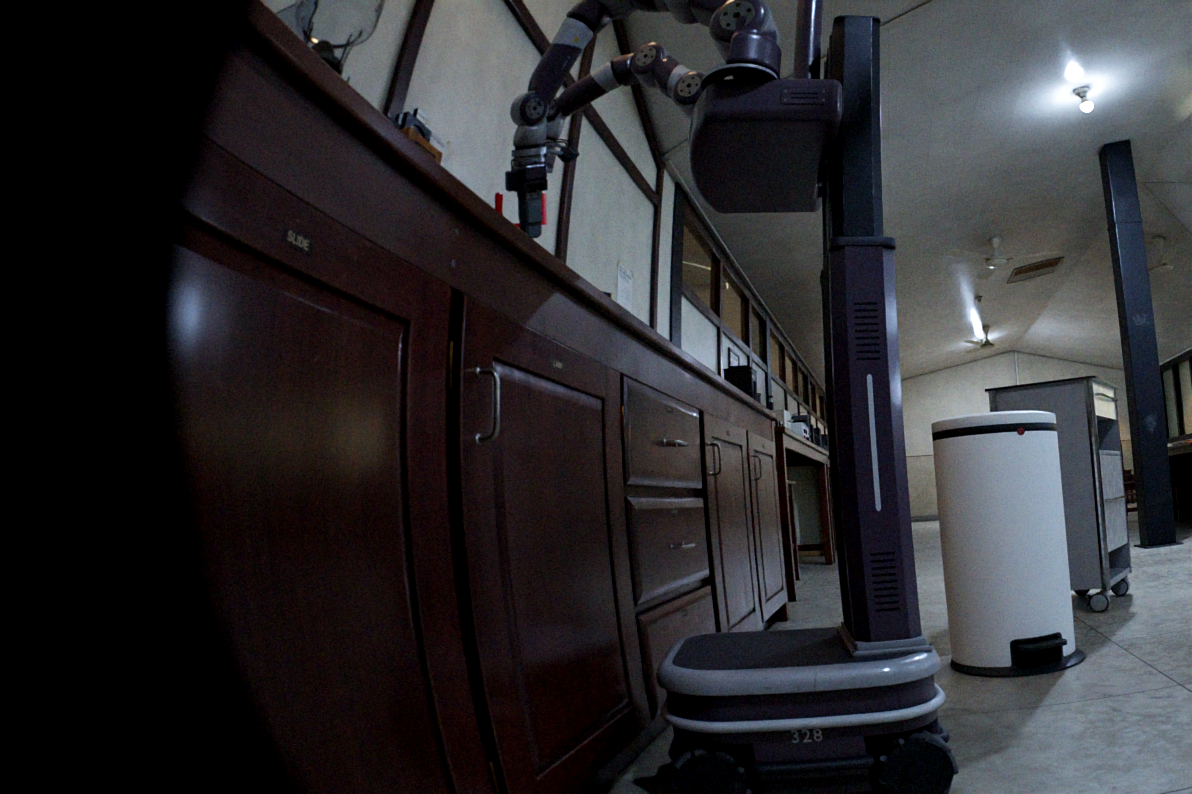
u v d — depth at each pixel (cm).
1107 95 476.2
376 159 53.4
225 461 30.1
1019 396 299.0
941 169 522.2
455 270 71.8
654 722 135.1
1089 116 502.5
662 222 384.0
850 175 127.4
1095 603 279.0
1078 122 507.8
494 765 63.2
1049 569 202.5
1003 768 121.0
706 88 112.5
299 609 36.3
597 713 95.1
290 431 39.0
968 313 1021.1
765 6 114.3
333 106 43.6
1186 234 775.0
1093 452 286.6
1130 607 281.9
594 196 283.4
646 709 117.0
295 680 33.2
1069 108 481.3
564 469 99.3
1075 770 117.2
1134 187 557.9
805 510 586.1
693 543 158.2
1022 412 207.0
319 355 43.9
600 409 117.1
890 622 114.9
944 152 495.3
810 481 590.6
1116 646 215.5
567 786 78.3
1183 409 1340.8
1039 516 203.7
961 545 202.7
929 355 1253.1
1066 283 1006.0
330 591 41.3
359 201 51.1
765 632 133.6
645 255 356.9
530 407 89.4
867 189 127.9
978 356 1418.0
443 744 53.2
